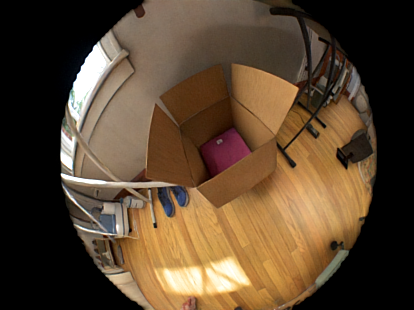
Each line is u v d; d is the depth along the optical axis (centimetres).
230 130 53.3
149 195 58.1
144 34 9.2
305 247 21.7
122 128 28.6
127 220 48.5
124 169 44.4
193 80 28.6
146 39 11.2
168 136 24.6
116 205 45.7
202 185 23.7
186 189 56.0
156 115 22.5
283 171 45.5
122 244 40.5
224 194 28.4
